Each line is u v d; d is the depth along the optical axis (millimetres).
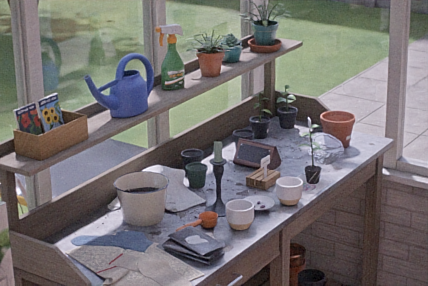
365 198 3931
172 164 3620
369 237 3976
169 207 3275
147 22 3540
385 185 3977
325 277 3884
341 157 3690
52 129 2976
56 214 3131
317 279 3944
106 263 2939
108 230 3159
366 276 4043
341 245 4190
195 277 2857
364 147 3779
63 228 3174
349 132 3748
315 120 4014
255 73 4150
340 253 4206
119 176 3368
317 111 3995
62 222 3163
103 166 4351
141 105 3177
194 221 3211
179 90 3406
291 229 3355
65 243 3079
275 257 3297
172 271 2883
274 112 4104
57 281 2844
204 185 3467
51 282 2861
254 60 3721
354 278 4204
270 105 4071
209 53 3537
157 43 3545
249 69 3652
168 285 2808
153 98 3333
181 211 3282
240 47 3505
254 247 3074
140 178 3281
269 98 4063
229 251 3013
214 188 3450
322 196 3409
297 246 4173
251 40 3880
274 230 3163
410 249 4001
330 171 3570
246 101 3969
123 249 3026
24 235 2888
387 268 4093
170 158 3602
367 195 3921
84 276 2790
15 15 2988
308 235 4273
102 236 3109
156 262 2910
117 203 3315
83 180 4209
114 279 2817
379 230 3994
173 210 3283
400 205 3965
